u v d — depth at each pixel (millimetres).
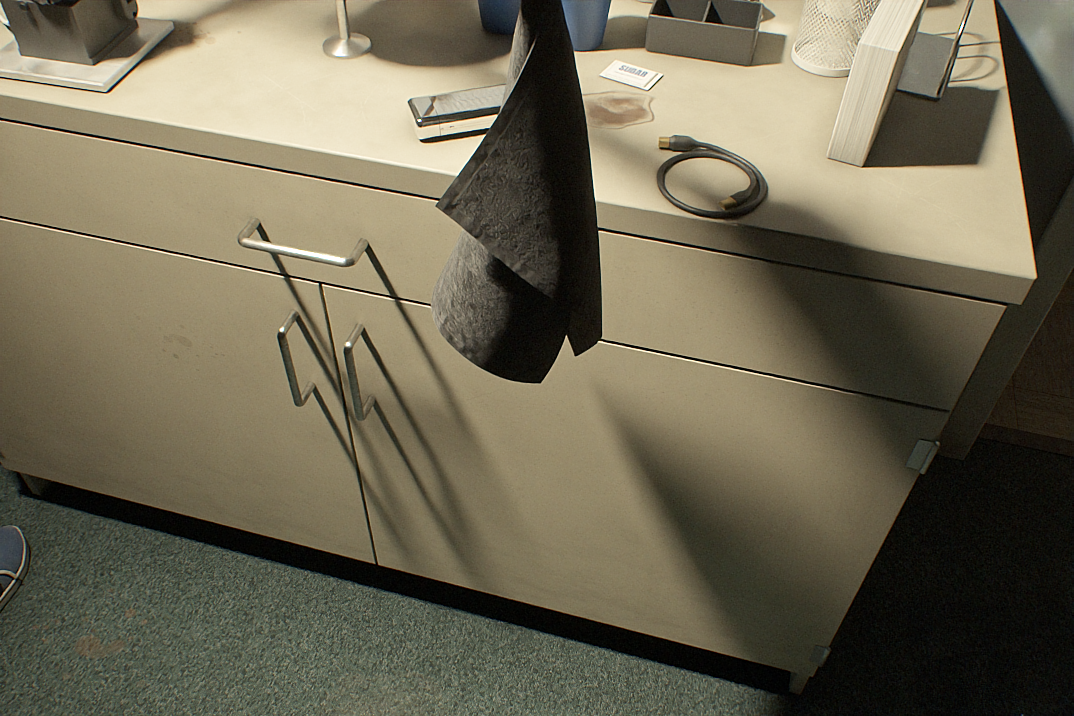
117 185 1035
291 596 1567
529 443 1164
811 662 1350
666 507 1181
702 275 902
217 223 1034
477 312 792
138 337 1230
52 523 1658
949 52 1076
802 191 886
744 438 1050
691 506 1165
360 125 952
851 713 1445
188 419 1340
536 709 1439
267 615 1541
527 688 1463
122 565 1602
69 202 1077
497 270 757
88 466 1525
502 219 714
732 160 912
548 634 1527
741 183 894
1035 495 1743
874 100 865
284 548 1631
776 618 1293
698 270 899
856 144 902
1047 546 1665
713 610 1322
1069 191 1358
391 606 1557
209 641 1507
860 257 838
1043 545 1666
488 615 1549
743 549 1200
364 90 1000
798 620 1281
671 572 1282
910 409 952
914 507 1719
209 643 1505
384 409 1195
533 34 639
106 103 972
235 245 1052
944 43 1092
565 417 1109
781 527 1146
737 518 1157
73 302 1213
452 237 955
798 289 883
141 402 1342
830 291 874
